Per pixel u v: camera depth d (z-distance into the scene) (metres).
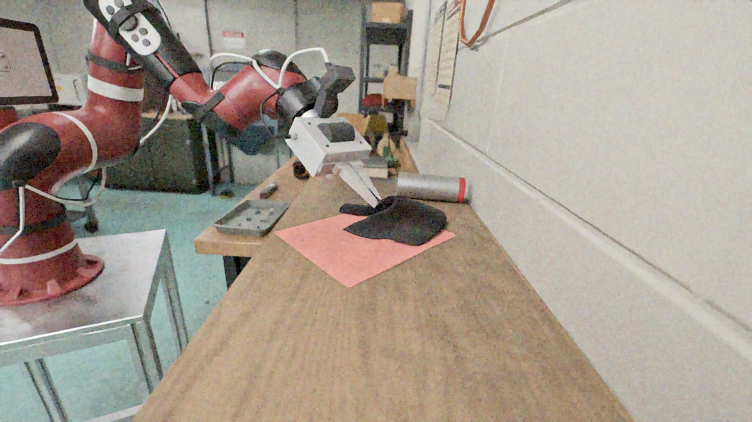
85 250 0.903
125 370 1.536
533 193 0.402
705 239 0.189
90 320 0.653
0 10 3.655
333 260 0.406
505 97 0.499
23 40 0.661
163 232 1.030
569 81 0.333
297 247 0.433
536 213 0.384
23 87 0.667
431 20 1.313
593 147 0.291
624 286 0.246
